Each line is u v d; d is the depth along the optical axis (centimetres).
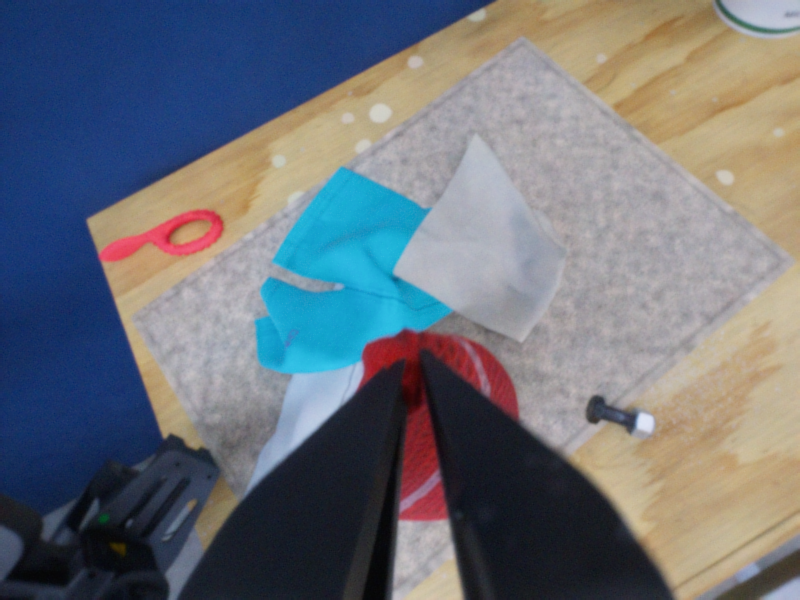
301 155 58.8
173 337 52.8
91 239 62.7
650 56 57.4
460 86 58.7
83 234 61.4
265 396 49.6
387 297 46.4
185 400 50.4
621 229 50.7
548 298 48.4
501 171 52.8
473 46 60.9
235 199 57.9
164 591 30.2
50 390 87.0
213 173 59.5
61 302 69.7
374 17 56.0
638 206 51.3
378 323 46.5
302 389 48.1
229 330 52.3
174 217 56.2
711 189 51.4
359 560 6.7
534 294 49.1
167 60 48.4
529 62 58.5
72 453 113.4
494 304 49.4
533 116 56.2
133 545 31.5
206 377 50.9
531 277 49.2
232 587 5.9
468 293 49.7
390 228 50.2
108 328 80.3
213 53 50.2
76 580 26.9
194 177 59.6
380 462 8.4
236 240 56.2
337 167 57.7
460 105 57.9
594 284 49.2
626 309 48.1
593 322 48.0
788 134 52.3
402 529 44.2
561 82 57.1
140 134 53.8
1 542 24.4
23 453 101.7
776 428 43.7
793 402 44.2
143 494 32.9
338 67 59.4
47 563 26.9
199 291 54.2
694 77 55.8
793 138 52.1
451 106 58.0
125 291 55.8
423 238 50.0
